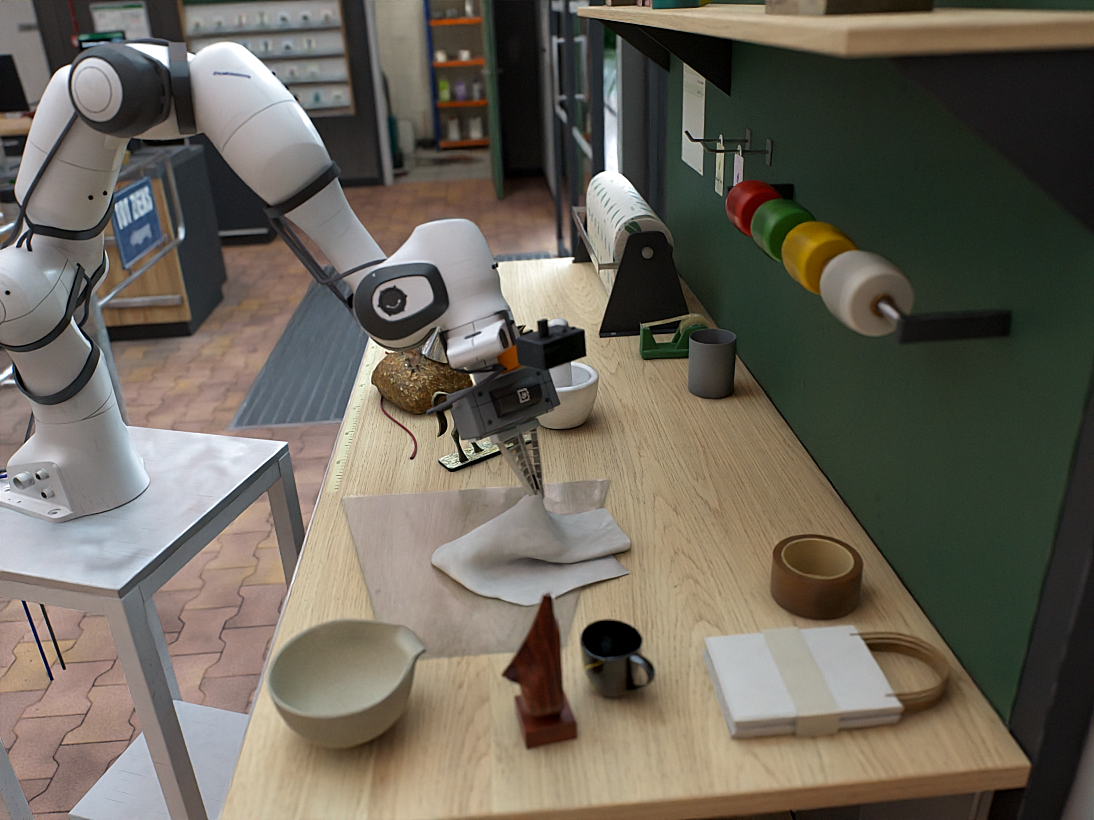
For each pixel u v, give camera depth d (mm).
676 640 966
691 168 1988
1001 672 835
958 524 900
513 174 8321
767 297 1493
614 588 1055
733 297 1710
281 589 2598
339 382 3998
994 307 807
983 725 834
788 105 1321
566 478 1300
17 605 2577
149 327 4629
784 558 1034
